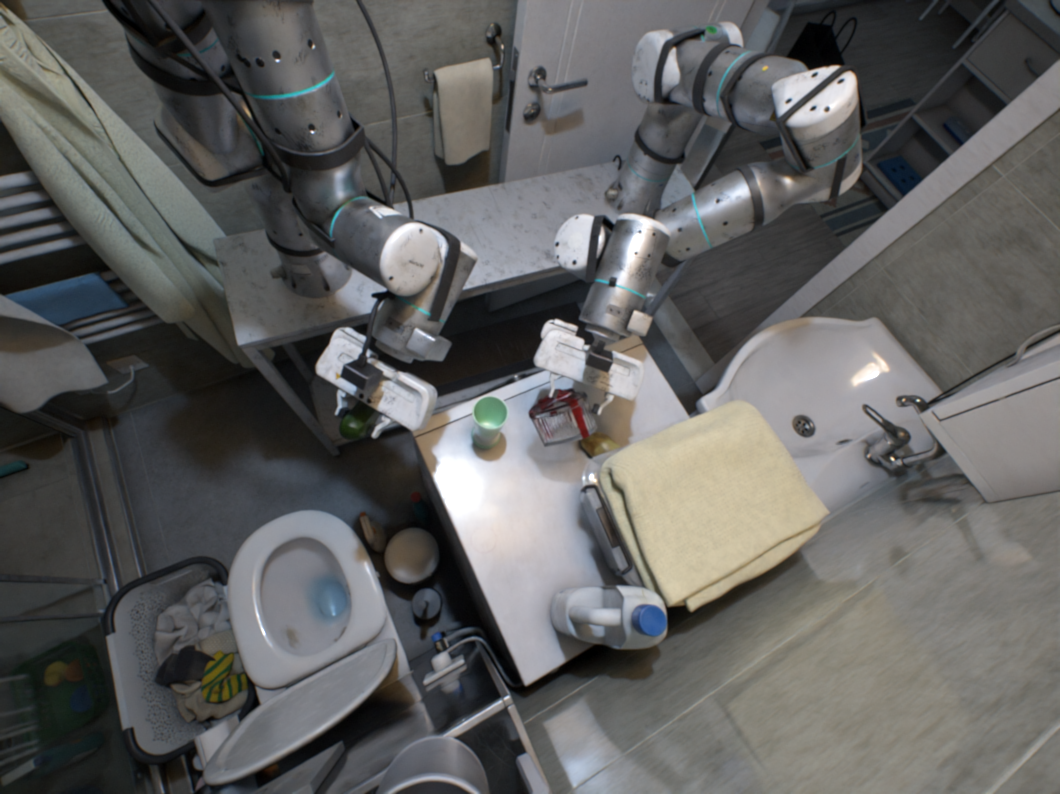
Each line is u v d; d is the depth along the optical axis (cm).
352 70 108.0
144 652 133.1
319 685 107.8
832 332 130.4
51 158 83.8
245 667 115.8
